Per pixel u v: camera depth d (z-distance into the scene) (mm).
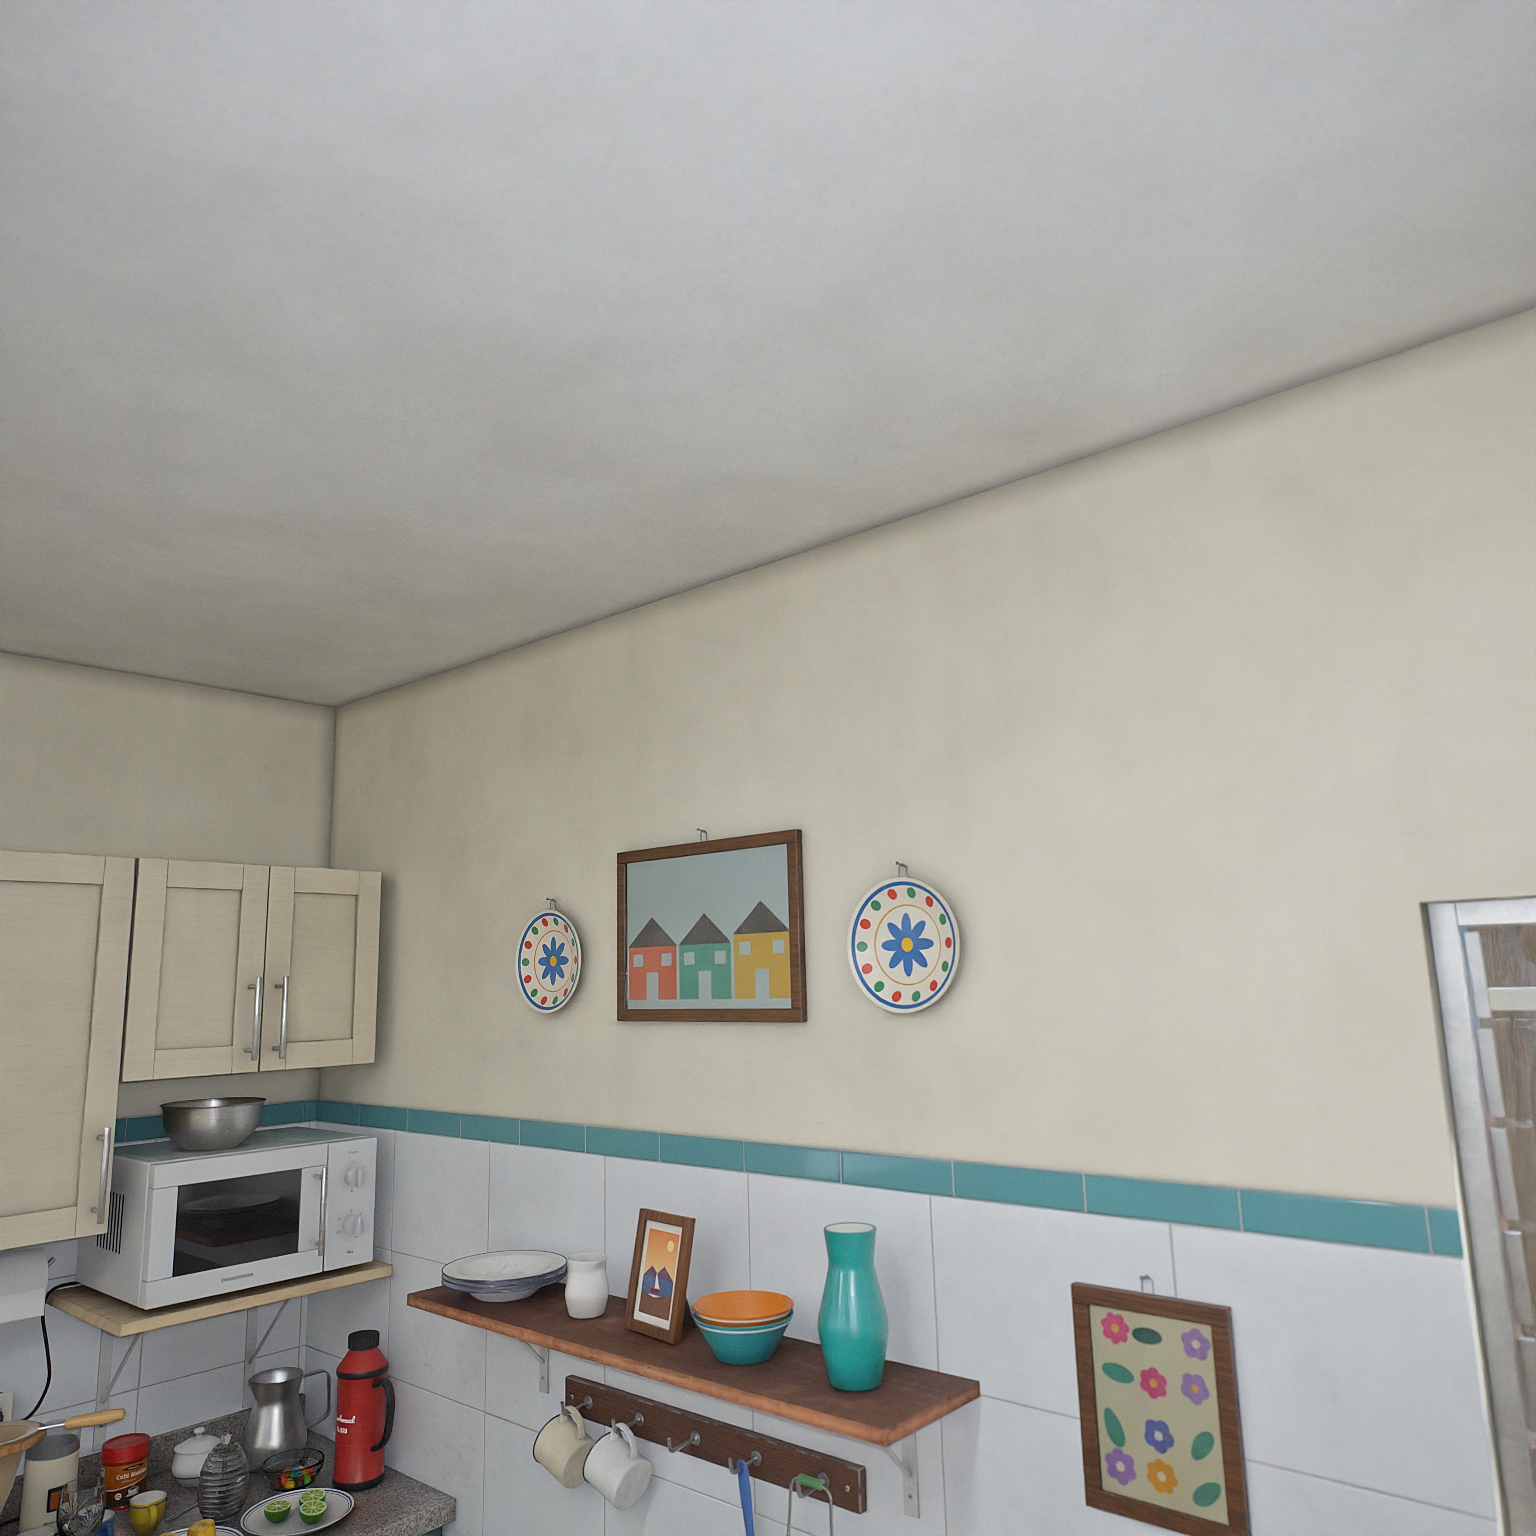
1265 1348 1342
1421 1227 1254
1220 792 1462
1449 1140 1254
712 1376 1618
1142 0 873
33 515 1755
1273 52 926
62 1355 2339
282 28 879
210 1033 2341
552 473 1655
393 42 895
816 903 1870
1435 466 1344
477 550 1939
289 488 1683
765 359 1365
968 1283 1602
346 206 1081
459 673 2635
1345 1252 1300
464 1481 2263
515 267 1179
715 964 1987
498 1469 2202
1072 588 1635
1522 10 891
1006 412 1508
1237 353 1377
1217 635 1489
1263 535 1466
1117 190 1085
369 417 1480
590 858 2253
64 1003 2152
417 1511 2214
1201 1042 1440
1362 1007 1325
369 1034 2590
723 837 2024
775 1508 1770
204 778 2720
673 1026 2048
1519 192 1102
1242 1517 1321
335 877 2582
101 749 2560
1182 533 1537
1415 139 1027
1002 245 1162
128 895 2254
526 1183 2250
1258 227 1144
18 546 1874
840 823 1857
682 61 920
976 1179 1613
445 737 2641
